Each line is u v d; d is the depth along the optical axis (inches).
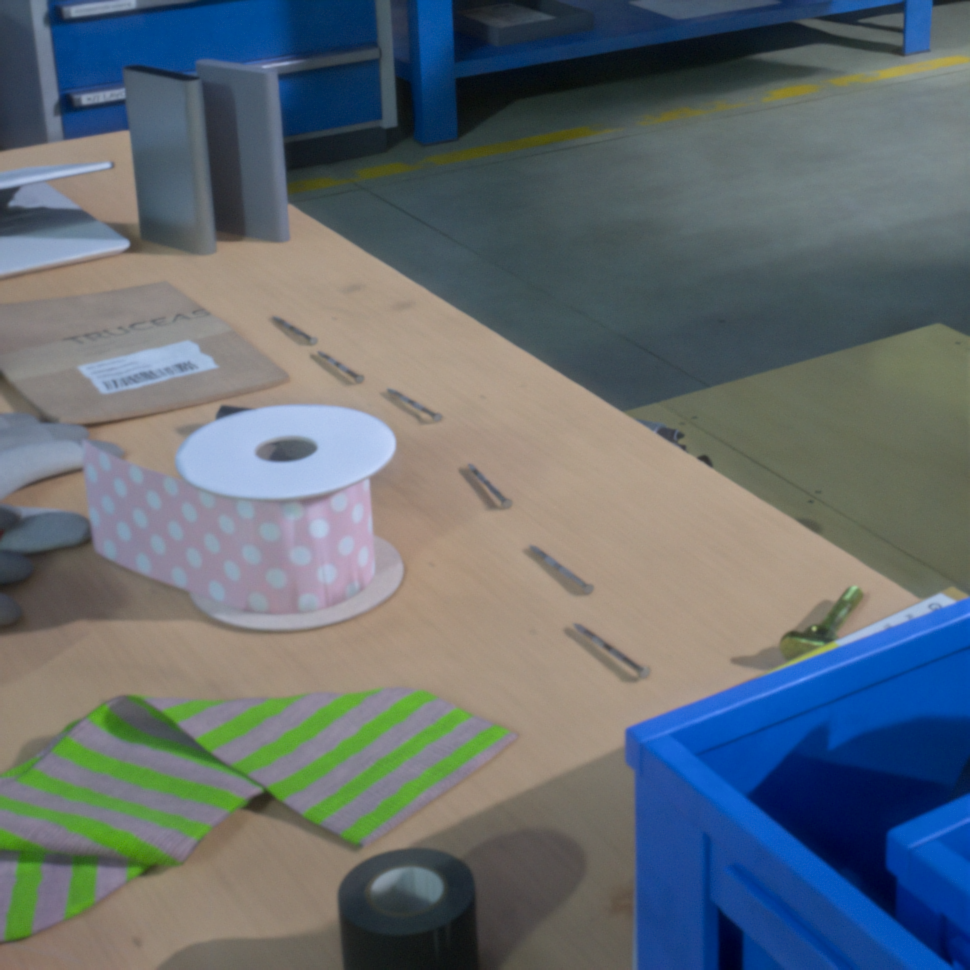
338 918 31.36
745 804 23.17
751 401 110.40
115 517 41.32
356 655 38.60
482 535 43.12
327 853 32.89
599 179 161.42
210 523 39.62
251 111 59.22
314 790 34.22
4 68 155.84
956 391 111.56
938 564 93.21
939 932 22.20
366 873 29.84
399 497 44.80
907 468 102.59
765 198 156.80
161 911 31.53
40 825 32.59
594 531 43.27
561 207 154.93
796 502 99.10
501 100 183.29
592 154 167.73
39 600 40.60
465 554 42.33
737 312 134.43
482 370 51.43
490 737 35.71
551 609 40.19
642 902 25.33
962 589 91.04
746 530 43.29
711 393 111.42
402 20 183.96
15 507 42.48
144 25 151.81
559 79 190.04
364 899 29.28
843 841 27.27
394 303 55.83
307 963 30.39
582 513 44.05
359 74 163.36
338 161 166.15
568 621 39.76
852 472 102.18
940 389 111.82
